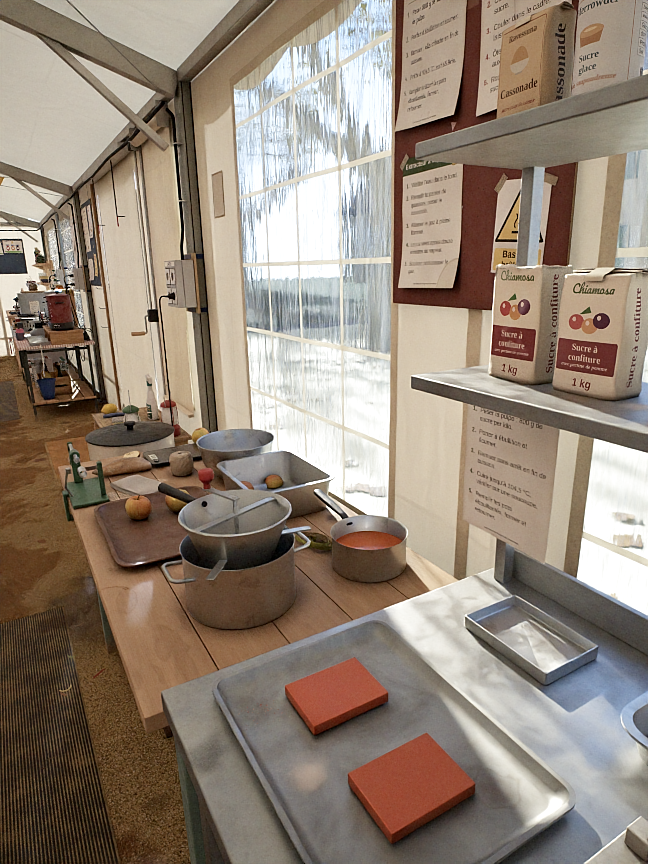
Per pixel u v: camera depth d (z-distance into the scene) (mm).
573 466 1100
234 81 2156
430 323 1403
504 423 1005
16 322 7334
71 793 1617
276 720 760
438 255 1298
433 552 1544
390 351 1572
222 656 1027
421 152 782
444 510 1474
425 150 774
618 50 620
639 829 548
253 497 1251
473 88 1135
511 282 799
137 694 938
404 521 1644
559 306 777
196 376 3205
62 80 3016
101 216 4952
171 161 2925
